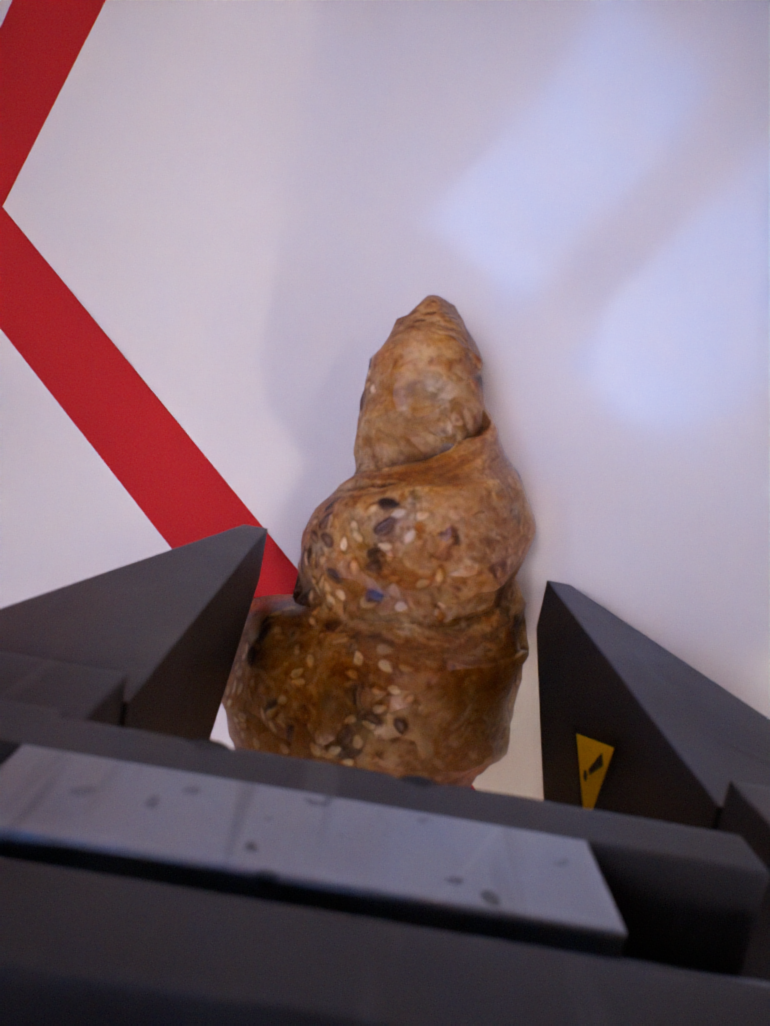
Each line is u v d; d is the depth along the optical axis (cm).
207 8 15.7
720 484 12.8
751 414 12.4
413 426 12.1
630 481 13.4
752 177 11.8
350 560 11.9
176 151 16.7
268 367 16.5
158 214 17.2
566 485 14.0
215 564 10.9
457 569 11.5
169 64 16.4
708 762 7.5
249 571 12.4
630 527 13.6
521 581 14.7
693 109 12.1
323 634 12.0
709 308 12.4
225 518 17.7
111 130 17.4
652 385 13.0
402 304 14.8
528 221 13.5
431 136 14.0
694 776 7.2
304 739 11.8
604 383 13.4
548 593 13.7
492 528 11.7
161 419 18.1
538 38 12.9
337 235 15.2
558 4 12.7
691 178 12.2
